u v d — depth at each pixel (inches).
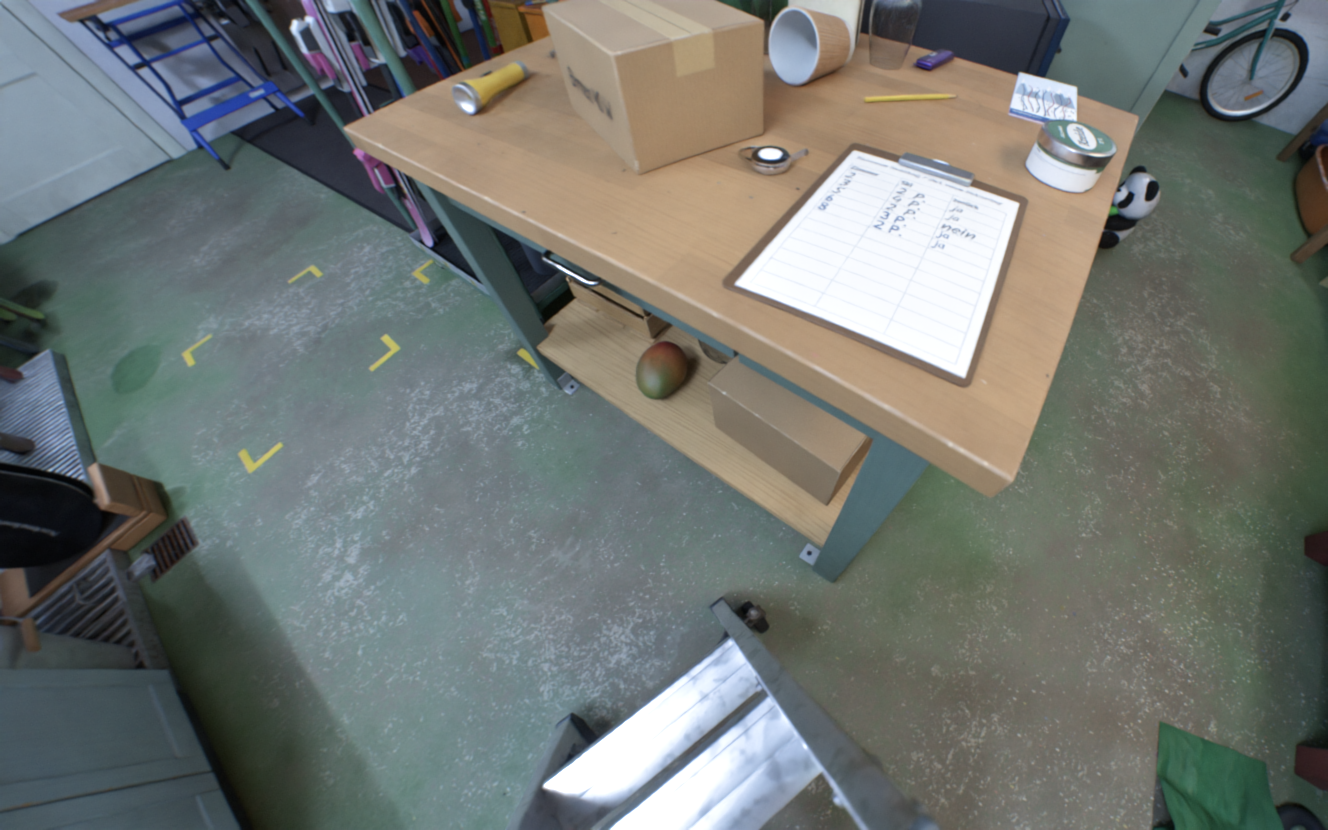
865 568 39.43
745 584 38.76
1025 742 31.92
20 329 56.88
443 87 25.86
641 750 22.98
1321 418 47.68
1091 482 43.43
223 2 73.54
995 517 41.68
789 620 37.20
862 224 16.67
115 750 23.34
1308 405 48.70
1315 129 76.89
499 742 31.81
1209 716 32.14
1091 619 36.59
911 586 38.55
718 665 25.36
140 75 70.17
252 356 52.60
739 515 41.97
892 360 13.45
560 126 21.83
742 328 14.14
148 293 60.46
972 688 34.13
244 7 76.26
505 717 32.76
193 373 51.21
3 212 69.11
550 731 32.40
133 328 56.18
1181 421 47.31
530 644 35.74
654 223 16.96
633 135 17.24
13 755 19.28
